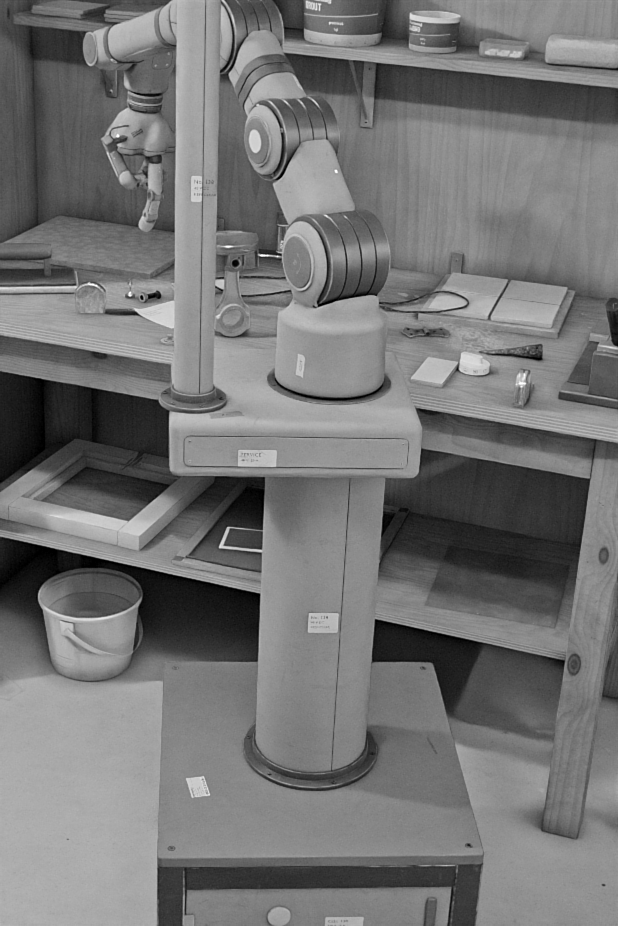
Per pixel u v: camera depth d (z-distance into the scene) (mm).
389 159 2814
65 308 2583
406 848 2063
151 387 2510
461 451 2359
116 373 2523
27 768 2680
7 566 3280
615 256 2738
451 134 2754
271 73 1978
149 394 2517
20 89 2962
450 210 2812
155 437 3237
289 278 1947
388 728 2326
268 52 1995
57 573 3340
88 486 3007
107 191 3044
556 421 2235
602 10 2579
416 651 3107
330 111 1967
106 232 2985
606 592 2362
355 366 1950
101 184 3043
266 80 1975
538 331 2561
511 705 2939
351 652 2112
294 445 1899
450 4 2663
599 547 2336
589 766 2529
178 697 2378
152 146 2463
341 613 2073
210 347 1898
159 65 2422
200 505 2952
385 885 2069
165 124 2479
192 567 2714
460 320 2594
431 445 2373
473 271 2843
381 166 2824
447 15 2624
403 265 2887
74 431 3175
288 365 1969
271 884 2054
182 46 1733
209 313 1875
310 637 2084
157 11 2178
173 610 3215
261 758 2213
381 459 1916
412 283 2808
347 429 1897
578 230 2743
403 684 2443
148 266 2789
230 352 2115
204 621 3179
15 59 2923
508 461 2338
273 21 2022
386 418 1919
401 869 2059
